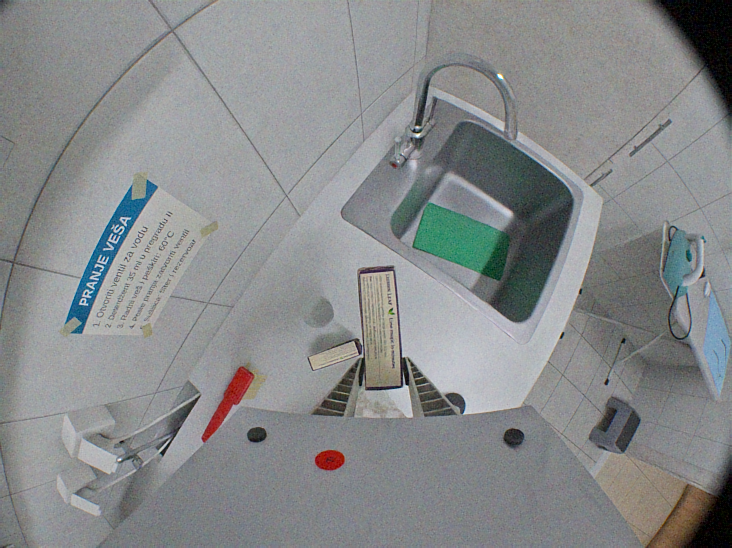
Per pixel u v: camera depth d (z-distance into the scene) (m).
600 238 0.748
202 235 0.317
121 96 0.121
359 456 0.055
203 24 0.122
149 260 0.261
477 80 0.405
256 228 0.418
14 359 0.129
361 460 0.054
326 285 0.482
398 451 0.055
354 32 0.247
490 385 0.393
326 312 0.474
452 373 0.413
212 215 0.312
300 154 0.379
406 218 0.631
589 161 0.343
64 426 0.217
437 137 0.482
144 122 0.155
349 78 0.325
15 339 0.127
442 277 0.440
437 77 0.475
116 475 0.420
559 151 0.399
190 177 0.243
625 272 0.710
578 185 0.396
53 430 0.202
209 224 0.316
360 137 0.493
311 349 0.469
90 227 0.170
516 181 0.533
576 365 1.032
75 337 0.206
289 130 0.319
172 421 0.566
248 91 0.220
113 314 0.248
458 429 0.059
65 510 0.249
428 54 0.420
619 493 0.675
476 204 0.674
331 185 0.512
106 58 0.087
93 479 0.278
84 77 0.084
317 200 0.513
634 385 0.855
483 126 0.465
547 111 0.338
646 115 0.135
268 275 0.508
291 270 0.500
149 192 0.208
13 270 0.109
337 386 0.140
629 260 0.647
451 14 0.277
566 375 1.041
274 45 0.192
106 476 0.378
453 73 0.432
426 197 0.689
